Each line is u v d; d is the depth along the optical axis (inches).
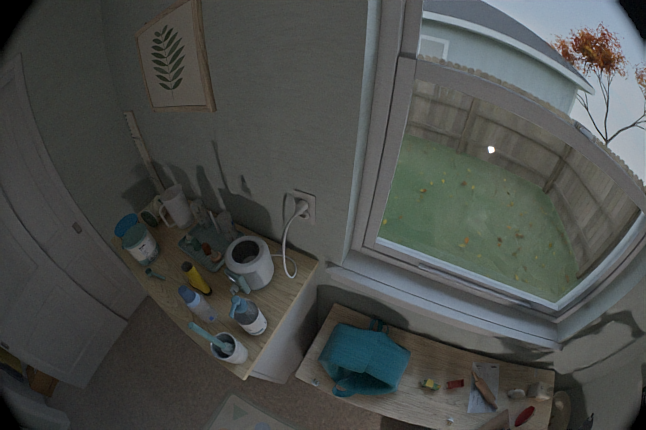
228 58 15.30
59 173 21.97
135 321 50.21
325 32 11.21
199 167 29.87
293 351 37.34
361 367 24.46
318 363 29.15
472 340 27.00
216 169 27.93
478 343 26.83
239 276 22.42
